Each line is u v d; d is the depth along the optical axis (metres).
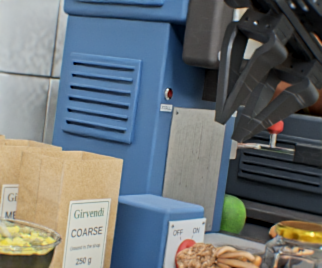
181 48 1.022
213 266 0.771
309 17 0.658
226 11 0.953
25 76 1.222
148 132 1.010
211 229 1.134
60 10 1.258
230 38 0.653
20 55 1.206
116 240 0.897
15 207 0.822
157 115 1.004
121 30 1.039
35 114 1.248
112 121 1.037
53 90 1.271
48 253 0.527
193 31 0.963
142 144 1.015
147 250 0.872
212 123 1.094
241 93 0.637
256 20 0.644
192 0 0.965
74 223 0.771
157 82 1.004
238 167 1.567
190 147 1.062
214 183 1.118
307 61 0.676
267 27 0.635
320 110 1.530
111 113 1.036
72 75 1.080
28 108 1.235
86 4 1.067
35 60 1.232
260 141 1.534
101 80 1.056
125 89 1.026
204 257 0.772
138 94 1.020
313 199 1.472
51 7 1.242
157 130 1.007
